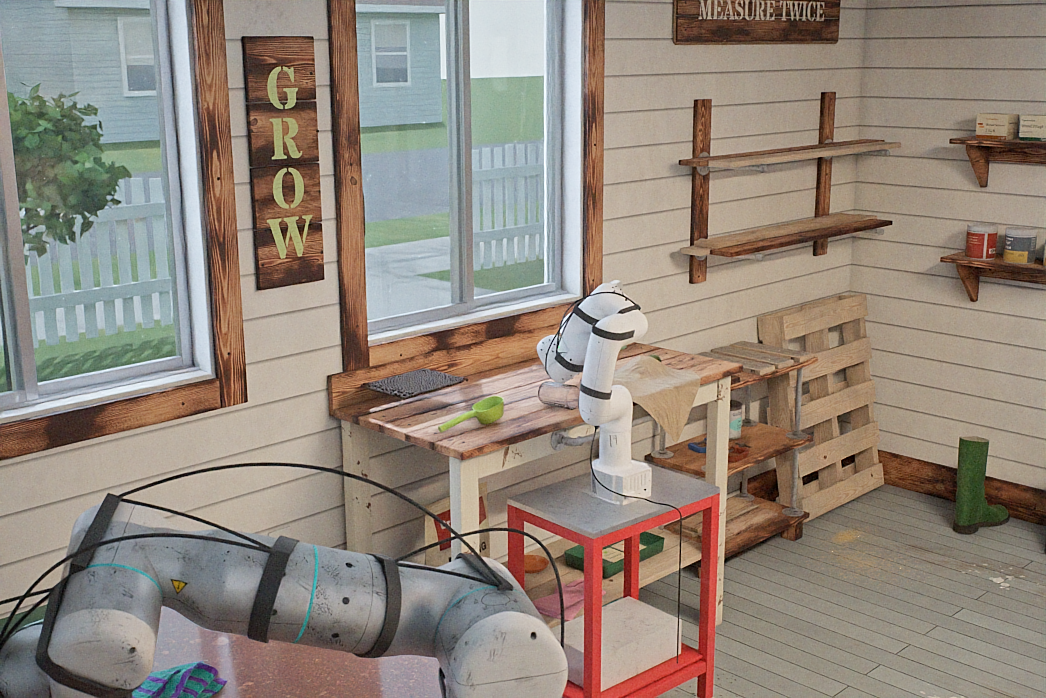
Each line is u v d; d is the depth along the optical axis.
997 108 4.587
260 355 3.151
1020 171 4.567
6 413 2.732
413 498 3.611
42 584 2.835
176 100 2.944
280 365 3.199
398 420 3.206
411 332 3.497
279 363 3.196
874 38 4.887
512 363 3.772
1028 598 4.116
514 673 1.241
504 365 3.748
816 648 3.786
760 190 4.590
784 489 4.761
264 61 2.995
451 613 1.308
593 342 2.937
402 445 3.545
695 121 4.228
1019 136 4.405
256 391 3.161
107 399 2.872
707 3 4.156
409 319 3.556
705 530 3.209
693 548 3.915
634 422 3.365
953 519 4.801
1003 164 4.608
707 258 4.429
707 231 4.368
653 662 3.227
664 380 3.564
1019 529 4.699
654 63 4.043
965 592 4.164
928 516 4.834
